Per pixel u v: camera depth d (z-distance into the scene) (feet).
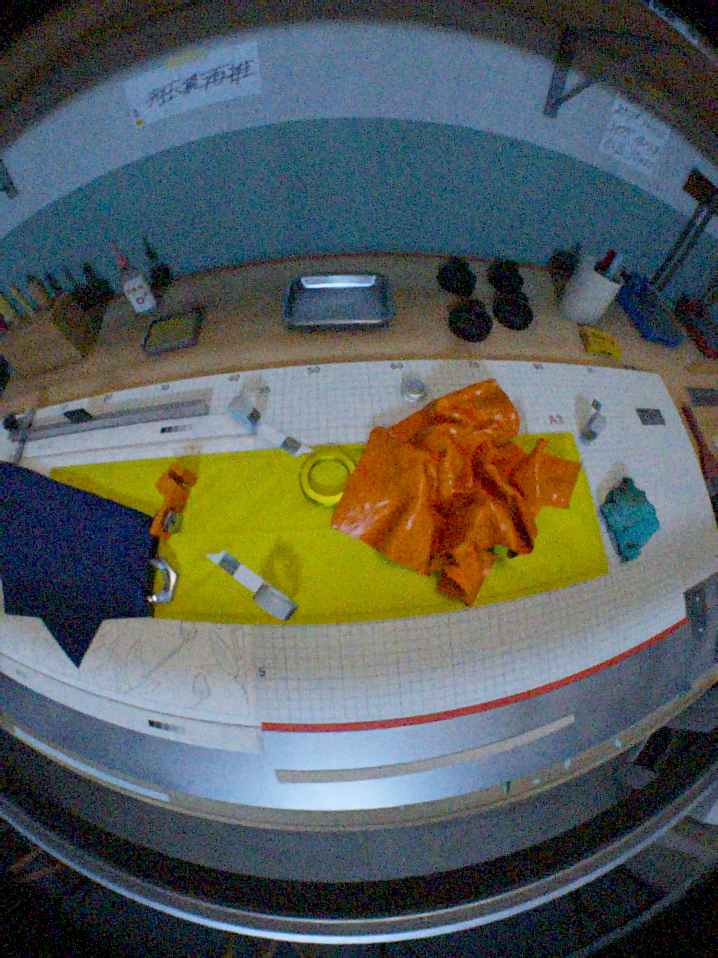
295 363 1.309
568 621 0.835
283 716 0.736
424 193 1.349
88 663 0.742
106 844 0.185
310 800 0.610
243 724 0.717
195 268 1.656
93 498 0.950
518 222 1.468
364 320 1.319
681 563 0.877
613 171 0.973
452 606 0.873
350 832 2.159
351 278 1.474
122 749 0.619
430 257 1.662
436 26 0.447
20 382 1.351
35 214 0.883
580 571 0.898
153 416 1.100
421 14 0.391
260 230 1.502
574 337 1.431
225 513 0.985
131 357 1.359
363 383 1.193
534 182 1.196
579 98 0.629
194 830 1.966
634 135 0.689
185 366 1.317
